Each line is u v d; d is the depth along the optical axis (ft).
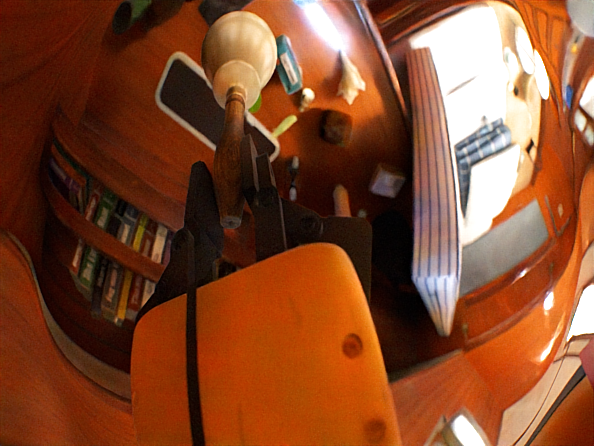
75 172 0.720
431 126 1.538
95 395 0.263
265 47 0.549
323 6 1.165
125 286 0.940
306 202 2.728
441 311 2.009
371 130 1.978
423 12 1.914
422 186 1.455
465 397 1.910
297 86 1.435
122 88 1.261
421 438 1.084
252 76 0.496
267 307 0.190
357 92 1.683
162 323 0.204
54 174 0.509
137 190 1.050
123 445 0.247
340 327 0.172
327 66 1.511
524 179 4.250
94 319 1.101
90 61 0.732
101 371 0.606
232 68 0.463
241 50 0.477
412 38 2.027
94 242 0.746
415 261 1.338
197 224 0.313
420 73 1.783
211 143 1.925
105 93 1.195
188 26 1.116
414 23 1.961
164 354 0.181
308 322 0.177
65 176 0.631
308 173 2.367
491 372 2.569
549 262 3.199
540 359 1.604
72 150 0.603
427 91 1.662
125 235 1.018
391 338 4.887
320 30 1.297
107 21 0.614
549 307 1.799
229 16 0.466
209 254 0.336
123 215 1.073
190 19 1.081
